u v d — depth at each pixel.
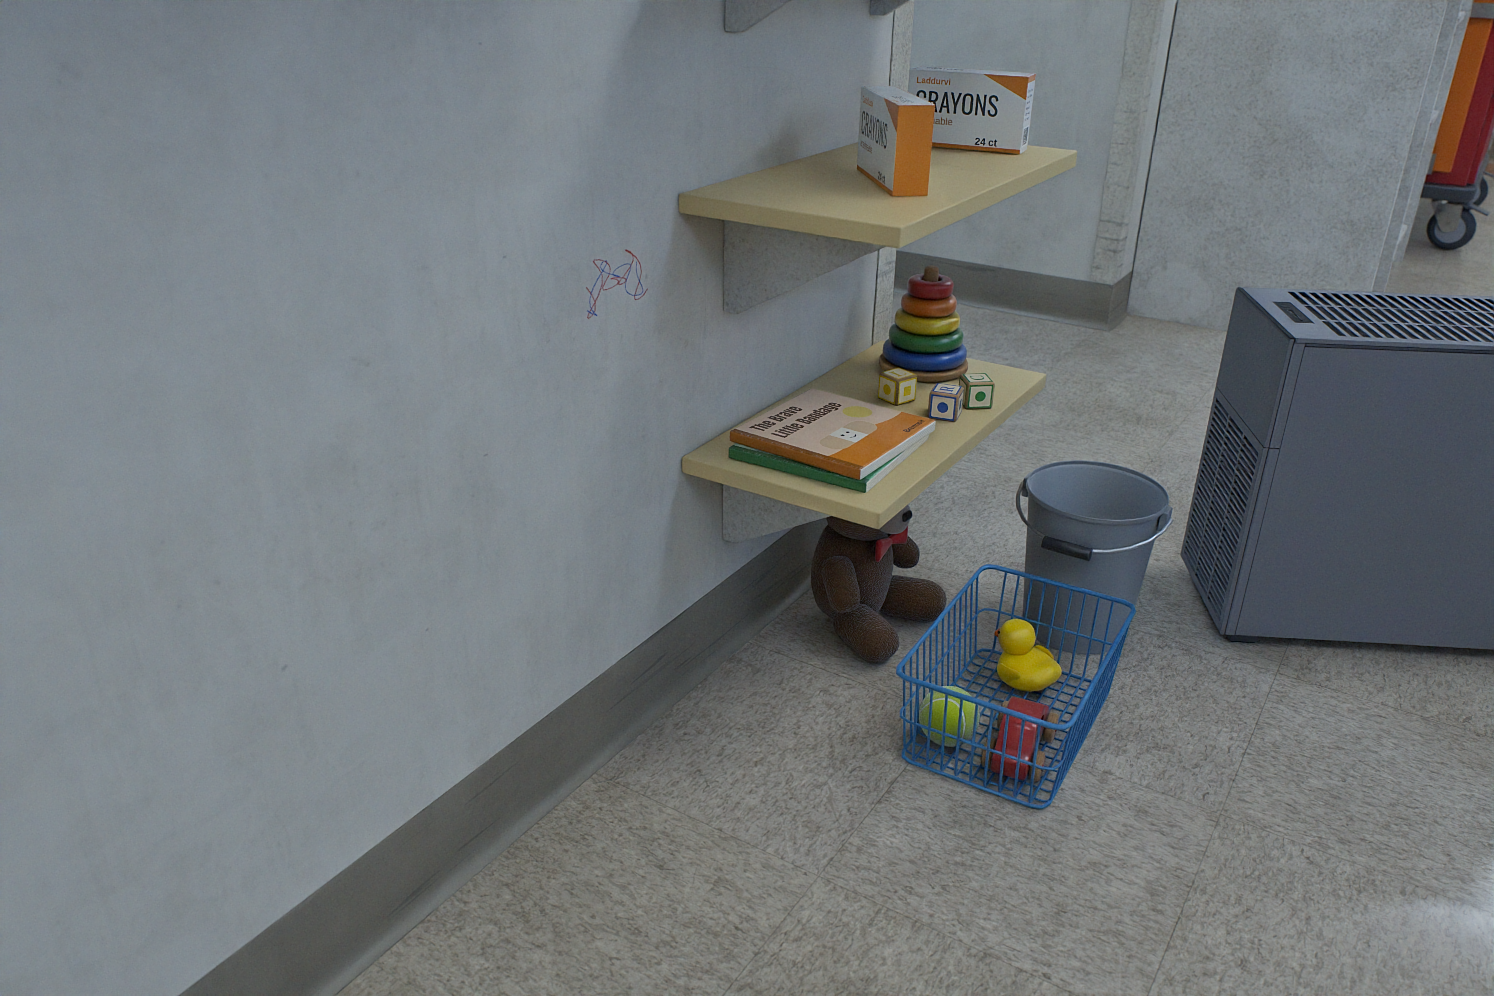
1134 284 2.719
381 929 1.028
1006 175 1.231
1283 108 2.417
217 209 0.725
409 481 0.923
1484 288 2.998
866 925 1.060
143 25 0.658
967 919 1.068
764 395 1.378
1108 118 2.473
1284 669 1.437
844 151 1.347
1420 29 2.242
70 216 0.651
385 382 0.876
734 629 1.459
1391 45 2.276
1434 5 2.216
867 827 1.175
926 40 2.620
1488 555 1.394
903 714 1.261
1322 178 2.427
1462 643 1.450
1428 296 1.452
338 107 0.780
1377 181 2.376
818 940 1.043
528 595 1.091
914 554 1.505
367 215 0.823
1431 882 1.118
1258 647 1.480
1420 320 1.361
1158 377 2.367
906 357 1.459
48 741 0.720
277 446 0.808
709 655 1.419
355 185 0.808
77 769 0.741
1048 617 1.456
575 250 1.022
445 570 0.985
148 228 0.690
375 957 1.016
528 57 0.916
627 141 1.045
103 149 0.657
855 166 1.264
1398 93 2.300
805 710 1.348
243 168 0.733
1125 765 1.268
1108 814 1.197
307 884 0.942
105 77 0.647
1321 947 1.045
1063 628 1.397
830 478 1.192
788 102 1.257
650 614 1.285
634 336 1.129
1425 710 1.366
